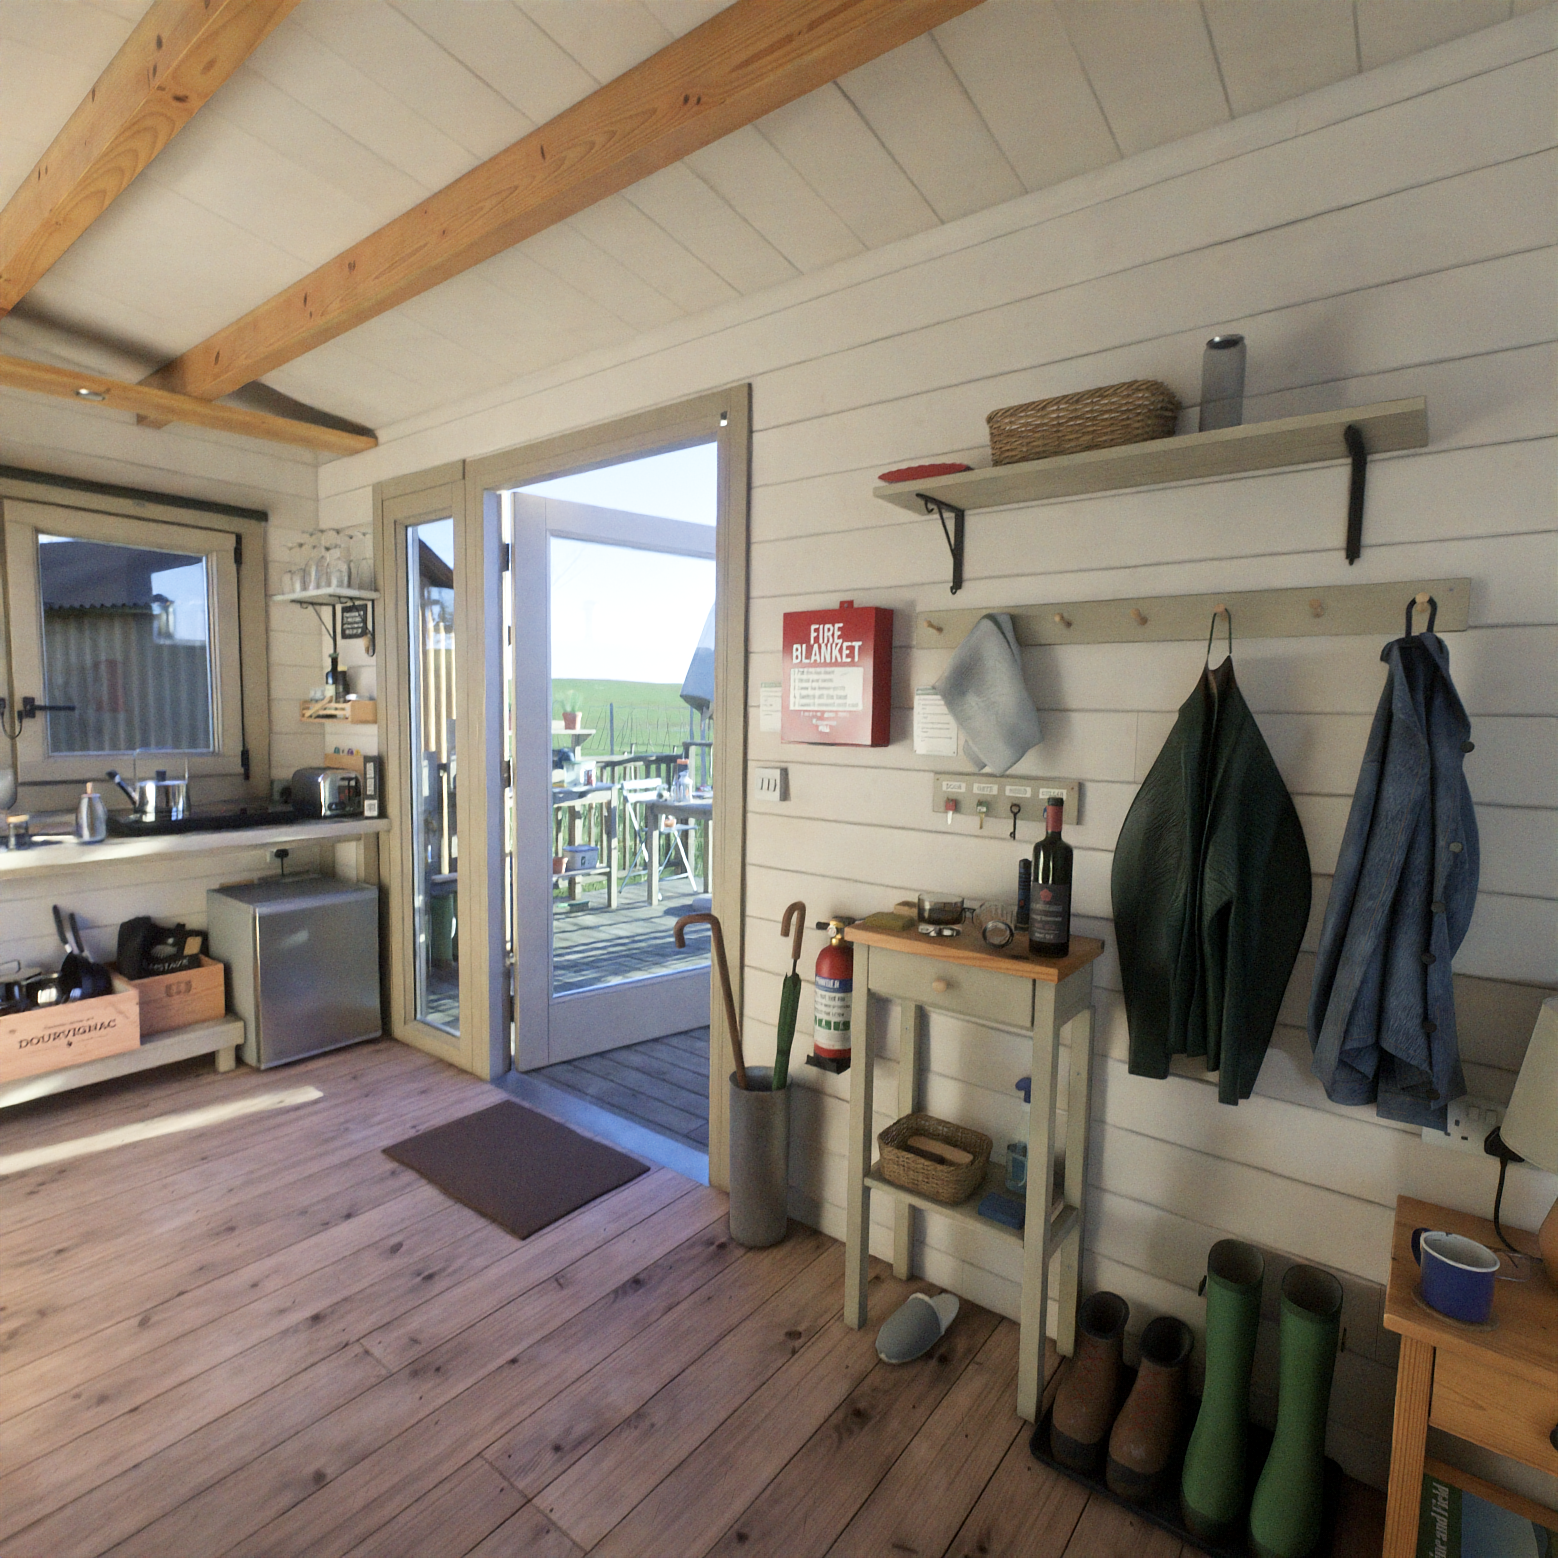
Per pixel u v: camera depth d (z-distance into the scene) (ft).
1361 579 4.845
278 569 11.831
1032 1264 5.401
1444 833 4.286
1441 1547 4.162
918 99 5.175
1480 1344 3.655
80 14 4.882
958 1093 6.564
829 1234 7.398
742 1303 6.530
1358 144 4.742
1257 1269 5.251
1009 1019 5.388
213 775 11.338
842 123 5.412
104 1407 5.468
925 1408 5.574
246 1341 6.054
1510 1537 4.219
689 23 4.817
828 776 7.131
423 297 7.897
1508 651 4.480
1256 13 4.435
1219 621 5.239
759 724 7.546
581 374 8.692
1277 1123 5.256
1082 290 5.678
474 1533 4.679
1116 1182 5.871
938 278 6.291
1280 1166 5.261
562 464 8.863
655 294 7.484
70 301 8.616
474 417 9.832
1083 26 4.603
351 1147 8.725
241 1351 5.960
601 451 8.496
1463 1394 3.738
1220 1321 5.025
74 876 10.285
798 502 7.160
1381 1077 4.746
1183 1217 5.630
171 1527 4.685
